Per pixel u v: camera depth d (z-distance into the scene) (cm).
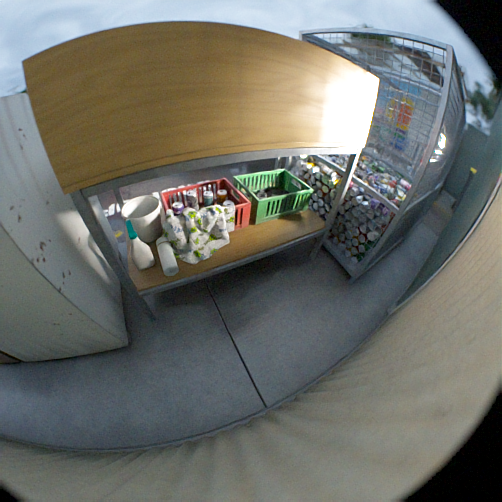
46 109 24.9
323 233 106.7
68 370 72.7
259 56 32.8
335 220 114.9
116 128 35.2
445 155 58.3
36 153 39.9
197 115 40.1
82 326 56.3
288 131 51.1
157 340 91.3
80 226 69.9
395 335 42.7
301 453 16.3
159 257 92.1
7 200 26.6
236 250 93.9
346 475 5.9
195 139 44.3
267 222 108.3
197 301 108.5
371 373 31.9
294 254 131.0
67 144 32.4
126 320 99.1
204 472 21.2
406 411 9.8
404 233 116.0
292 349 84.5
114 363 80.2
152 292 81.6
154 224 93.0
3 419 33.0
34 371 66.4
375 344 56.1
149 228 92.2
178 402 68.0
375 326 84.5
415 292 65.6
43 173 44.3
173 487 15.6
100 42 20.5
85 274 63.1
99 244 54.4
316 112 48.7
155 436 54.3
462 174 160.8
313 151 60.7
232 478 15.7
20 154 31.5
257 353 85.1
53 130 28.7
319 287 110.1
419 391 10.4
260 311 102.2
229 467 20.5
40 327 48.2
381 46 152.8
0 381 51.8
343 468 7.4
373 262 107.0
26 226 33.3
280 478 11.5
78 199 42.5
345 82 42.3
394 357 29.9
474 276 15.7
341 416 23.3
